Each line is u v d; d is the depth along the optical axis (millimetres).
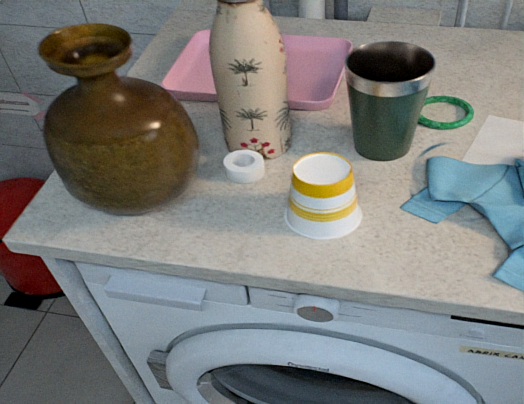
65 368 1629
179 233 771
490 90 922
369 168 828
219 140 883
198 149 745
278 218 778
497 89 922
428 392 906
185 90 926
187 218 787
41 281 1708
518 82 930
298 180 701
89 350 1660
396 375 892
